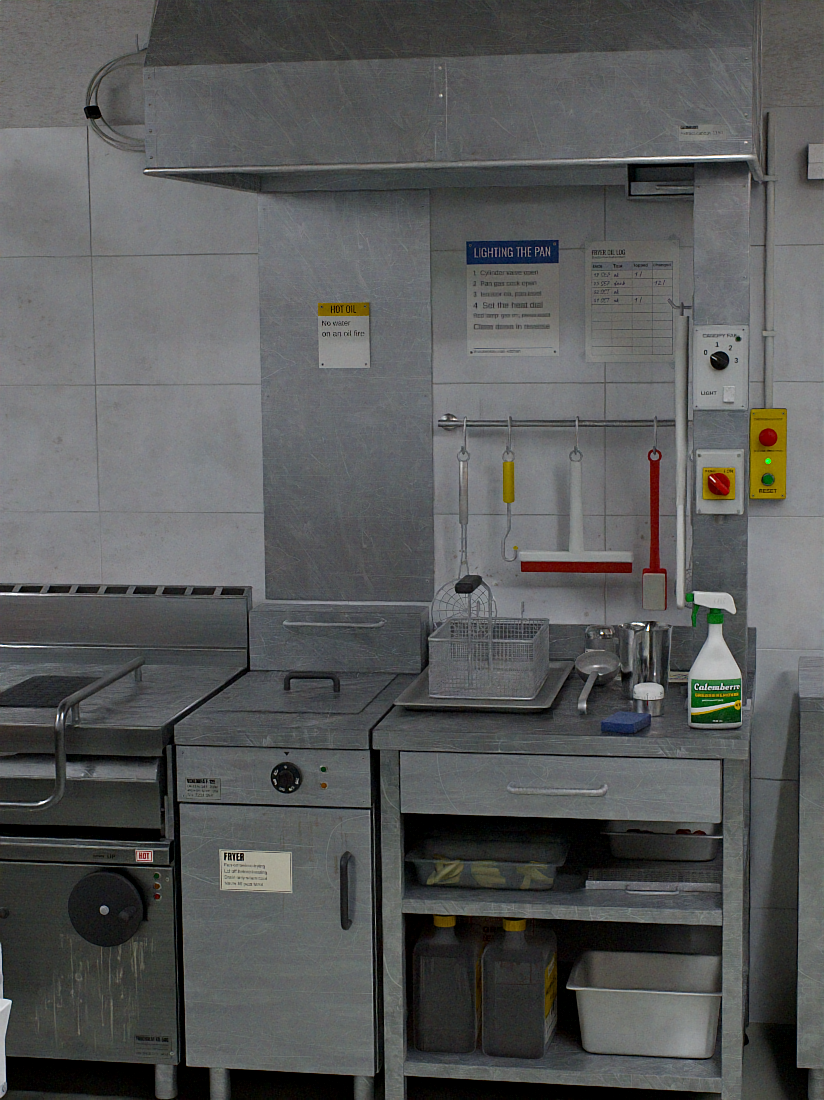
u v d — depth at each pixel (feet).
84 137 16.277
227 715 14.338
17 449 16.683
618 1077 13.900
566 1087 15.154
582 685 15.252
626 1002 14.099
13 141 16.382
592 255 15.692
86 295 16.430
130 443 16.512
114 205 16.303
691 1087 13.820
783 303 15.500
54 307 16.488
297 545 16.365
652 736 13.500
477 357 15.947
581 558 15.637
